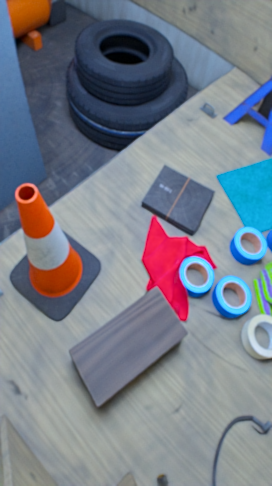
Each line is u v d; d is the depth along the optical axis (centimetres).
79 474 73.5
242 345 90.2
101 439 77.5
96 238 102.0
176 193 108.4
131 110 138.2
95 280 95.6
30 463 66.5
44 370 83.7
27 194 64.0
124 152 118.9
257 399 83.9
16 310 90.1
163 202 106.4
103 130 142.6
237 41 138.9
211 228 106.8
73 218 104.7
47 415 79.0
